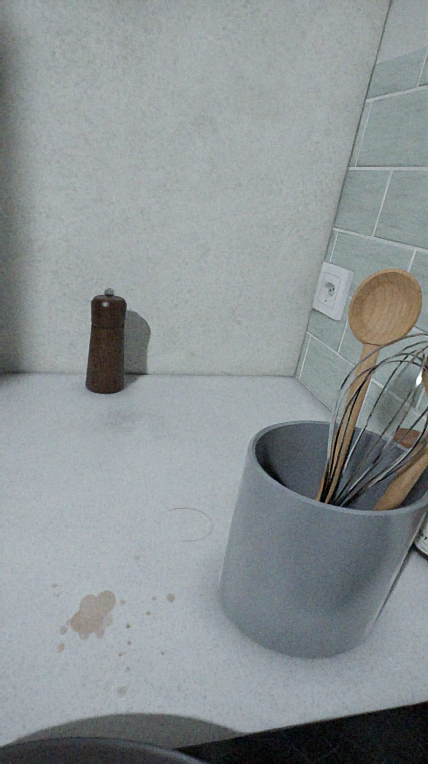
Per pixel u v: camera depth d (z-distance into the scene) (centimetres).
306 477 42.0
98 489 51.5
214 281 77.7
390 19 64.3
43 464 54.7
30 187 65.5
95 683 32.0
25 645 34.0
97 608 37.5
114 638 35.3
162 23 59.9
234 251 76.0
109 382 72.7
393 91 62.7
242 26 61.8
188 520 48.4
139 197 69.1
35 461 55.0
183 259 74.8
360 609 33.3
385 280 35.5
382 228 64.4
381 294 36.2
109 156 65.8
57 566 41.0
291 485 42.3
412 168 59.0
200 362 84.4
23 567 40.5
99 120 63.5
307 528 29.9
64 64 59.8
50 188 66.1
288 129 68.9
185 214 71.6
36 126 62.3
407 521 30.0
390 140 63.1
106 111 63.1
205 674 33.4
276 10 61.7
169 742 29.2
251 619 35.4
